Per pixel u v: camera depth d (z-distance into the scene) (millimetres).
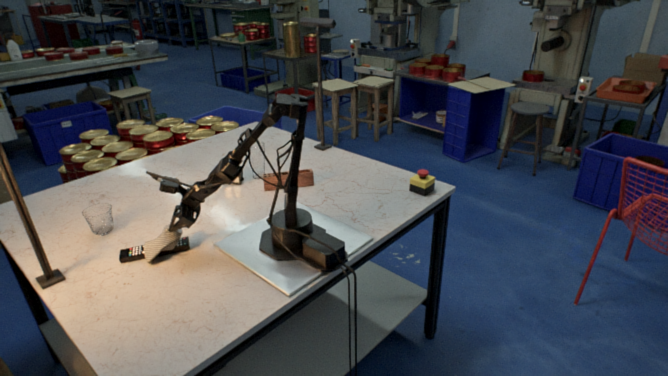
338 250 1228
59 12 8277
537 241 2669
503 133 3926
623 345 1948
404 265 2500
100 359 987
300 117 1162
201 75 6919
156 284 1213
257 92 5736
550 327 2054
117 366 968
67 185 1784
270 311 1106
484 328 2061
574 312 2135
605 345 1951
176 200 1643
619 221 2838
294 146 1165
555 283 2326
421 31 4683
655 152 2968
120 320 1094
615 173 2844
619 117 4601
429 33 4808
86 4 7694
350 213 1521
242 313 1103
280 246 1310
